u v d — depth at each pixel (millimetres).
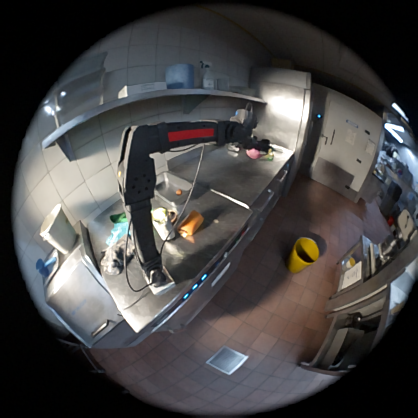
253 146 426
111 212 656
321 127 1873
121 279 387
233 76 940
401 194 991
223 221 622
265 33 432
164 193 771
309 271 1197
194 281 435
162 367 461
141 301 342
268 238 1565
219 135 276
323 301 895
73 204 451
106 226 575
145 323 283
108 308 342
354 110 1048
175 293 383
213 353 658
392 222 1309
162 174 840
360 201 2168
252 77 1071
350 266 927
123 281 383
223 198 740
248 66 963
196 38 371
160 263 333
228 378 428
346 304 560
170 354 602
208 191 785
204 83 632
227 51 642
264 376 400
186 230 538
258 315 929
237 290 1131
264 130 1510
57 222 265
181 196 654
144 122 647
